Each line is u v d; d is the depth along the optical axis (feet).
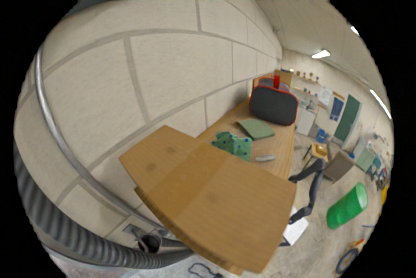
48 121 0.184
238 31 1.222
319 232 2.921
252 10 1.193
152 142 0.632
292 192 0.341
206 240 0.268
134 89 0.661
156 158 0.537
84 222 0.489
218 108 1.633
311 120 8.050
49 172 0.238
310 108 7.974
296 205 4.852
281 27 2.411
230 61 1.409
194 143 0.597
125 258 0.372
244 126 1.451
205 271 3.065
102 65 0.399
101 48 0.327
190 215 0.334
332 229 2.457
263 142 1.280
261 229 0.270
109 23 0.244
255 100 1.535
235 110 1.937
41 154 0.174
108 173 0.692
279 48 5.251
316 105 7.945
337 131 7.278
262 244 0.231
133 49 0.499
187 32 0.718
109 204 0.740
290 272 1.875
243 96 2.263
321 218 3.527
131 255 0.439
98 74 0.408
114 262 0.280
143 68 0.633
